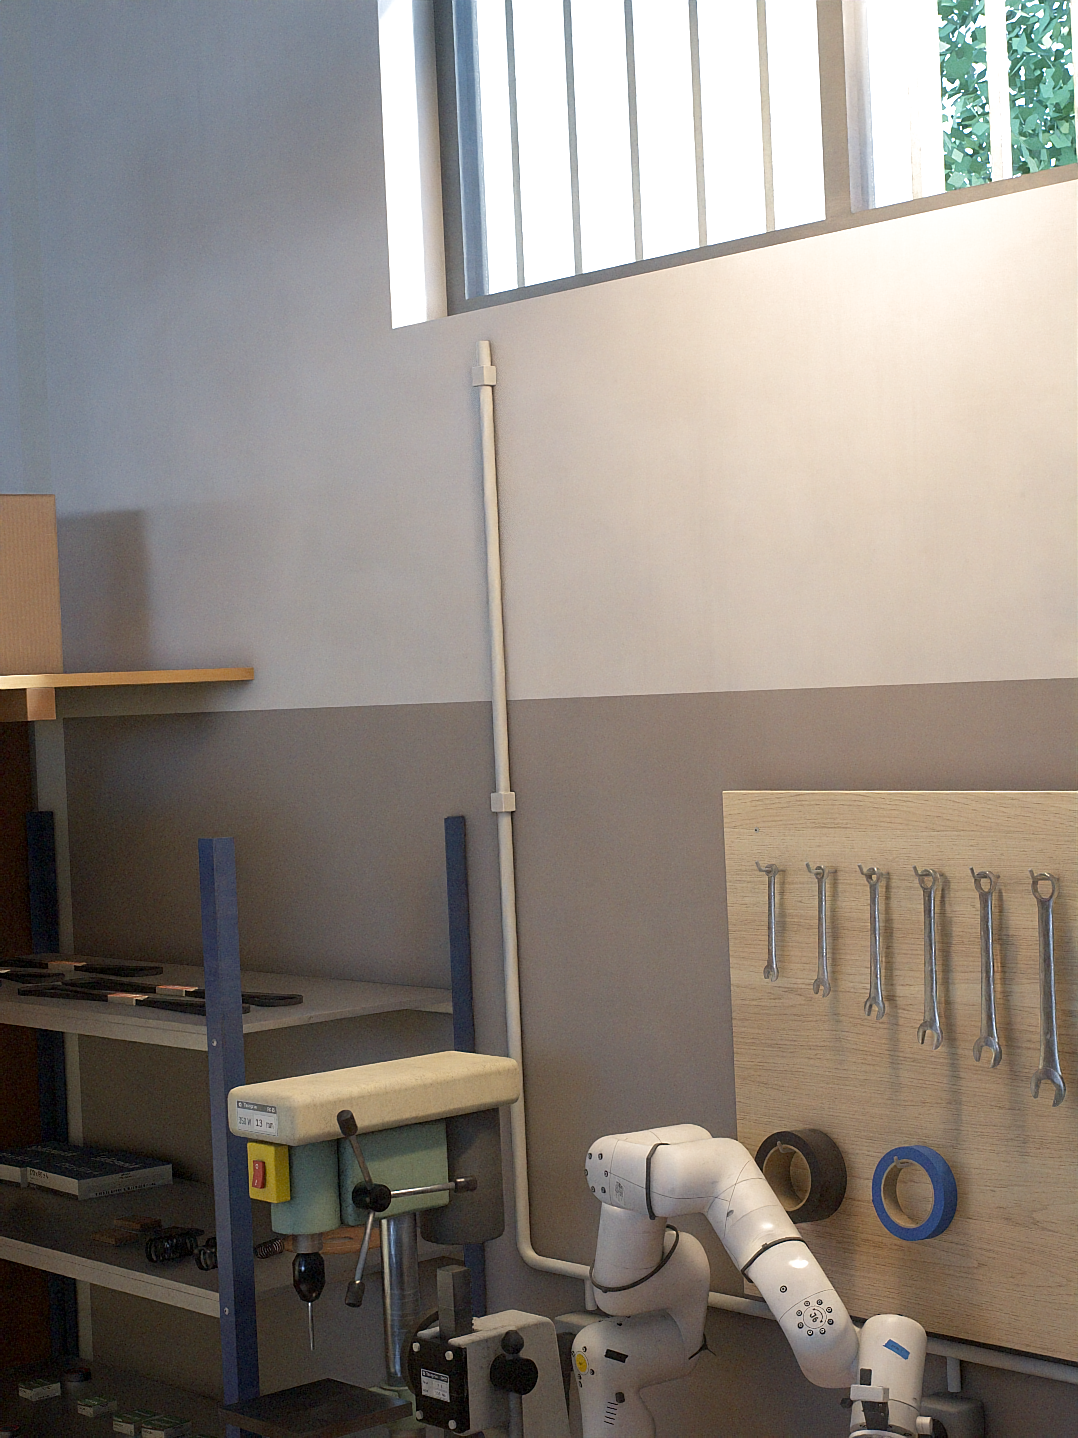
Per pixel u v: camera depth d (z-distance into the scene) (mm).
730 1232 2977
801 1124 3216
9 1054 4623
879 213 3247
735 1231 2971
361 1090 3246
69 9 4459
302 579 4018
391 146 3828
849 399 3154
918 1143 3073
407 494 3812
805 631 3225
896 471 3103
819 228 3324
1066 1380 2945
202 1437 4007
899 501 3101
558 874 3595
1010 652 2985
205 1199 4142
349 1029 3975
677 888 3417
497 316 3642
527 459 3607
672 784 3416
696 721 3377
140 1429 4104
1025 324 2949
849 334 3150
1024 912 2940
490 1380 2939
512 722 3655
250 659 4133
